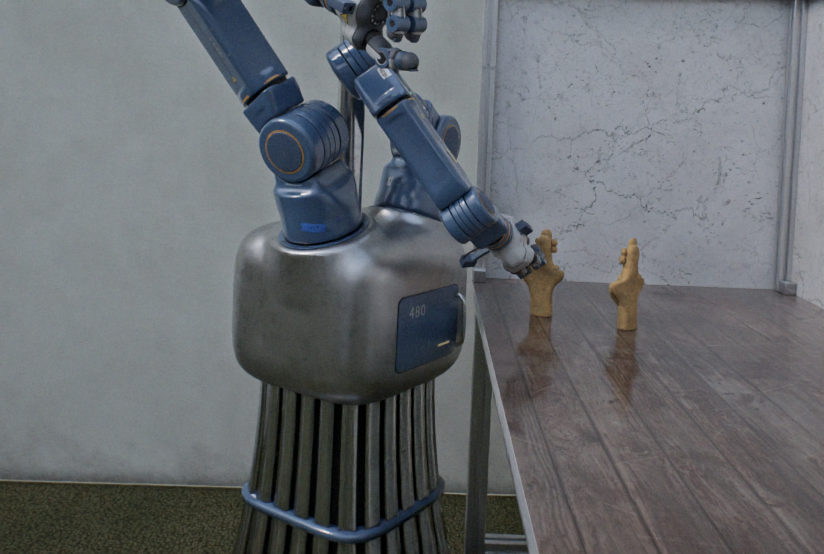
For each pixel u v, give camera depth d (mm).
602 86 1838
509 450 928
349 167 1516
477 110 2500
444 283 1476
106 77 2464
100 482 2521
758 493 808
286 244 1375
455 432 2544
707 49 1837
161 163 2481
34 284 2487
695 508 770
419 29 1010
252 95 1323
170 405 2516
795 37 1808
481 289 1724
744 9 1834
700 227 1855
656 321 1506
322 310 1343
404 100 1284
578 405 1038
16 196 2473
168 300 2501
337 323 1332
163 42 2464
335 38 2478
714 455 897
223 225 2495
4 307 2488
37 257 2483
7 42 2451
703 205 1853
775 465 877
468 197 1268
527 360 1225
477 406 1814
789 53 1828
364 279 1328
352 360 1329
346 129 1376
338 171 1381
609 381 1141
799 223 1805
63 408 2507
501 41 1830
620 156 1845
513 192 1846
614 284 1411
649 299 1696
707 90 1841
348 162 1516
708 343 1367
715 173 1850
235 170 2488
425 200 1564
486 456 1819
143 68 2466
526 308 1566
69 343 2498
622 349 1308
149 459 2522
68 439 2512
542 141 1842
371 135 2494
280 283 1387
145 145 2477
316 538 1399
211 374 2515
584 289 1771
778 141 1848
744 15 1834
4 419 2503
